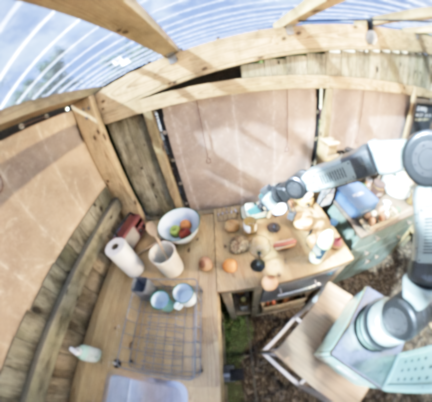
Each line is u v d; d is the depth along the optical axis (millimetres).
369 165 243
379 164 224
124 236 860
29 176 462
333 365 224
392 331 147
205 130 908
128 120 838
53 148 606
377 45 529
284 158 1005
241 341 955
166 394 336
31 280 360
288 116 862
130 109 780
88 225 753
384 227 662
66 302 433
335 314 437
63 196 644
